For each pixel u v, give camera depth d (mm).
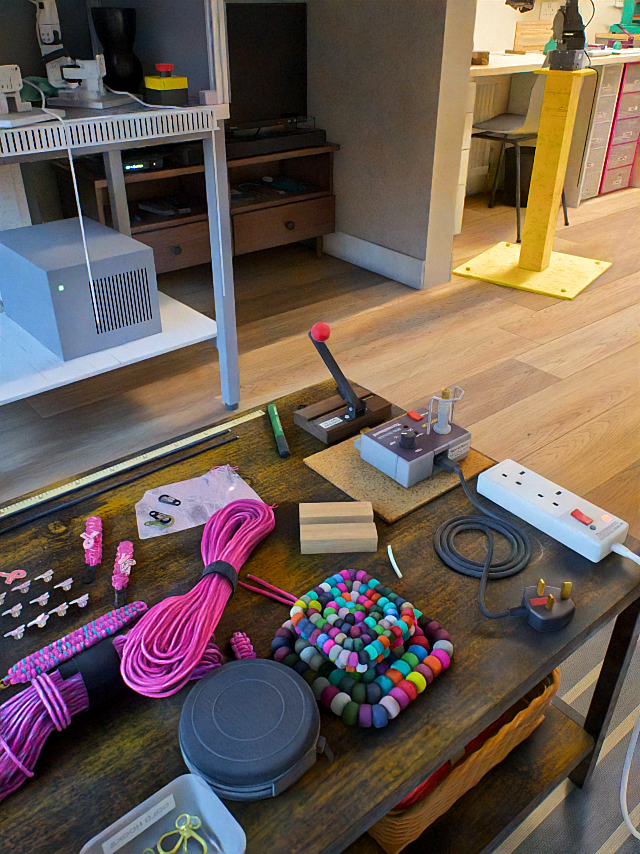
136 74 1736
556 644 732
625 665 930
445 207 2729
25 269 1745
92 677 639
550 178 2803
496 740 874
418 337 2453
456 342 2421
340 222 3096
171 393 2104
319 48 2852
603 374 2227
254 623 753
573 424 1970
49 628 745
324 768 614
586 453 1847
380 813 614
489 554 833
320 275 2975
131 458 1015
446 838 870
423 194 2678
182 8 1634
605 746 1127
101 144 1479
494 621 758
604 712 973
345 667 687
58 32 1556
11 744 599
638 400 2088
